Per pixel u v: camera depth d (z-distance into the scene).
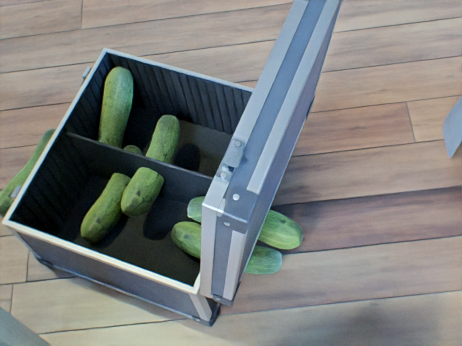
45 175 0.972
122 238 1.043
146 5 1.278
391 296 0.970
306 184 1.067
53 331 0.993
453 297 0.960
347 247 1.012
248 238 0.701
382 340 0.941
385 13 1.215
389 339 0.941
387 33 1.193
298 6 0.671
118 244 1.039
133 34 1.247
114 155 0.997
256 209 0.655
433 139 1.084
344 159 1.082
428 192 1.041
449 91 1.124
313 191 1.060
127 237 1.043
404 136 1.091
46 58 1.240
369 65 1.164
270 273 0.966
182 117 1.126
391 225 1.021
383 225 1.022
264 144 0.606
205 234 0.638
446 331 0.939
